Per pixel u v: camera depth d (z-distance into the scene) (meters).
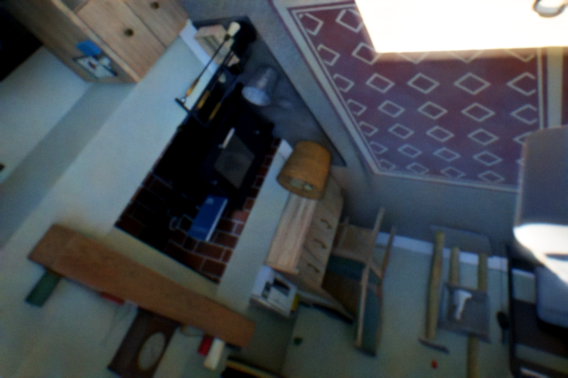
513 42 0.470
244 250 2.234
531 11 0.424
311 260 2.471
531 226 0.080
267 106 2.365
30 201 1.348
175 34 1.796
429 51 1.574
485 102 1.697
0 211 1.370
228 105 2.143
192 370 1.851
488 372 2.579
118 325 1.541
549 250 0.084
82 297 1.426
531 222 0.080
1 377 1.199
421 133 2.052
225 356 2.048
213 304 1.783
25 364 1.257
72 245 1.257
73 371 1.383
